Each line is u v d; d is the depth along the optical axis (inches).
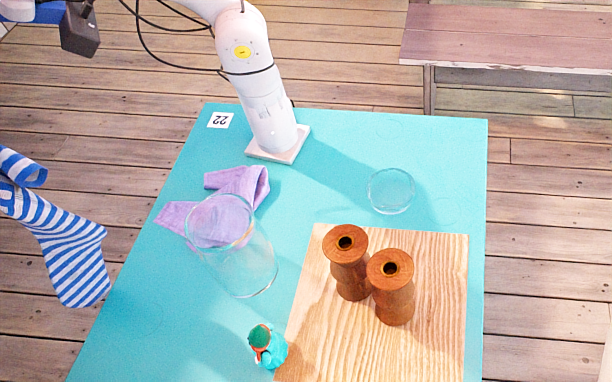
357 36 103.55
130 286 38.30
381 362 34.61
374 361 34.65
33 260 72.71
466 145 46.63
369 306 37.08
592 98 91.97
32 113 90.87
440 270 38.81
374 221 41.67
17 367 63.49
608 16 77.40
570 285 69.65
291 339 35.63
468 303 37.25
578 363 63.25
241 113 49.40
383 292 33.23
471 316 36.64
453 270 38.80
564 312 67.31
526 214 76.79
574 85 80.81
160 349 35.36
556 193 79.13
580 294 68.83
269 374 34.26
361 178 44.40
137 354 35.16
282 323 36.44
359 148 46.52
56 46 102.84
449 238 40.53
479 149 46.32
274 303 37.38
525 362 63.38
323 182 44.17
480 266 39.08
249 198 41.82
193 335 35.95
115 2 111.63
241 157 45.98
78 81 95.93
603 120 88.61
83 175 82.15
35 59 99.96
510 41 73.94
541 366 63.06
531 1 110.60
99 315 36.91
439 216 41.92
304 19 107.26
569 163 82.77
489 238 74.34
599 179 80.72
